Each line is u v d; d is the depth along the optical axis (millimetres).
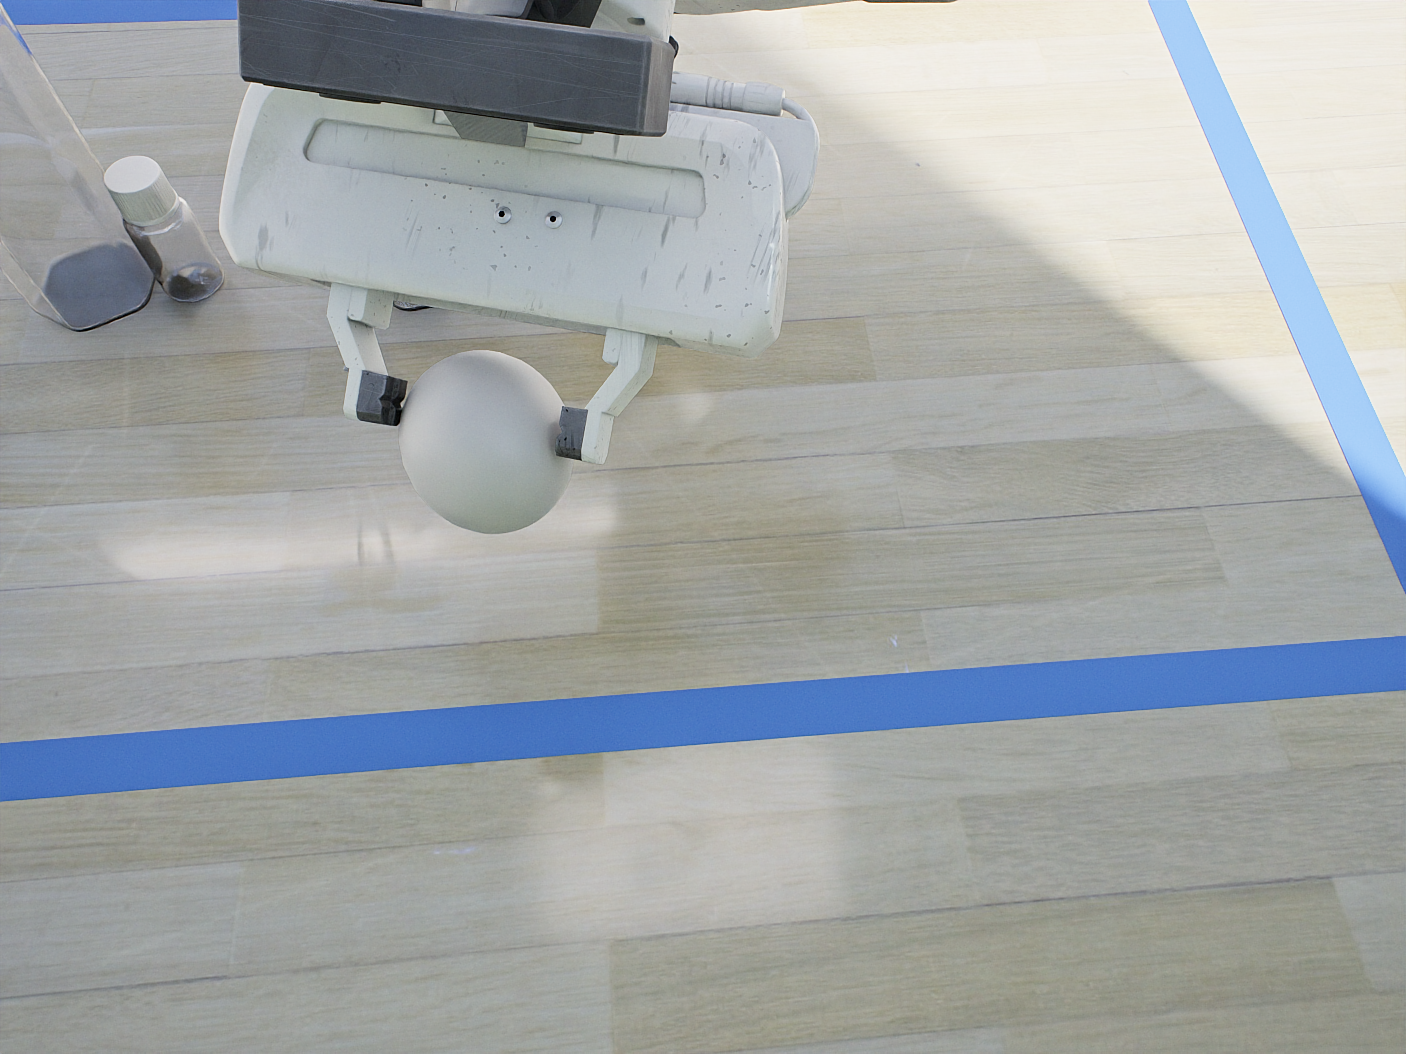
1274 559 574
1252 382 631
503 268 366
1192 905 487
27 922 476
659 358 633
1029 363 636
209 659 537
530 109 305
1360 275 673
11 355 626
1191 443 610
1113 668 542
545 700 529
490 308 397
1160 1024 463
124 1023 457
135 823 498
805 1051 456
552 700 529
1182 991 470
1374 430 616
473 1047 455
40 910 479
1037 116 739
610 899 484
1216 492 594
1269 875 494
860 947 476
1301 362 639
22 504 578
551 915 481
